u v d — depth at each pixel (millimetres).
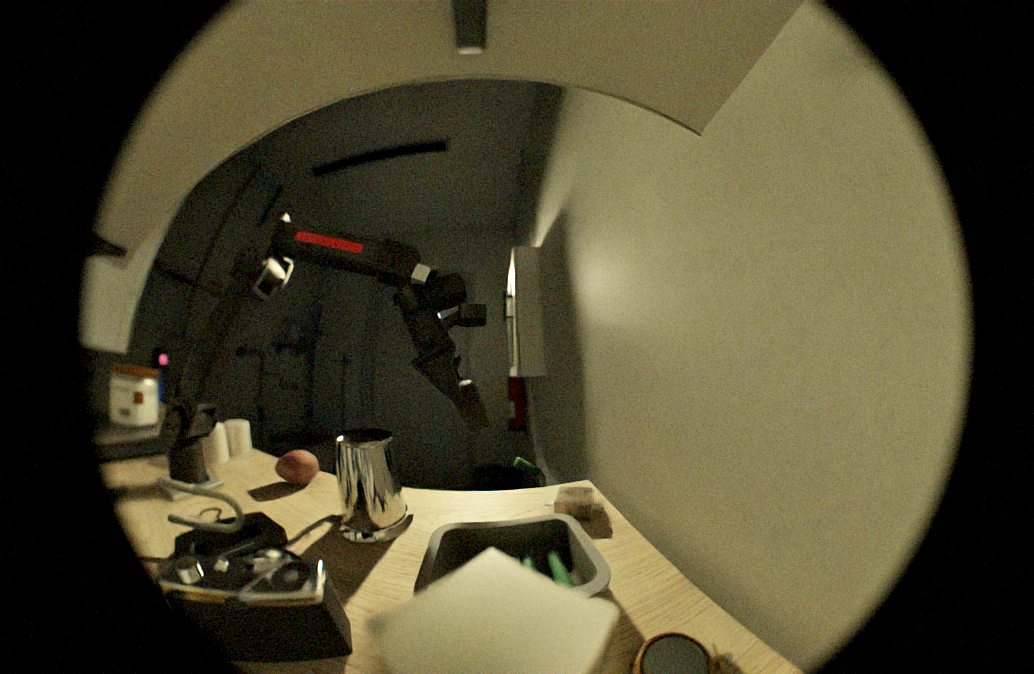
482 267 1975
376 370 1732
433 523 192
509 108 885
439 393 1775
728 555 71
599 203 313
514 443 1660
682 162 133
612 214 278
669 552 128
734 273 110
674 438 168
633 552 131
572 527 152
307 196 1132
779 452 67
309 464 203
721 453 112
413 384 1759
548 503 229
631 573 106
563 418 547
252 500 99
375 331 1783
